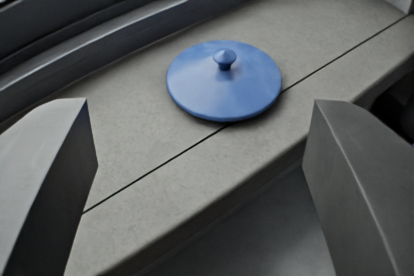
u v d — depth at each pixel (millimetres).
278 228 339
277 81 274
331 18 348
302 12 354
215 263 319
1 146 82
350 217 75
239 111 255
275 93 267
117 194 230
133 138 257
